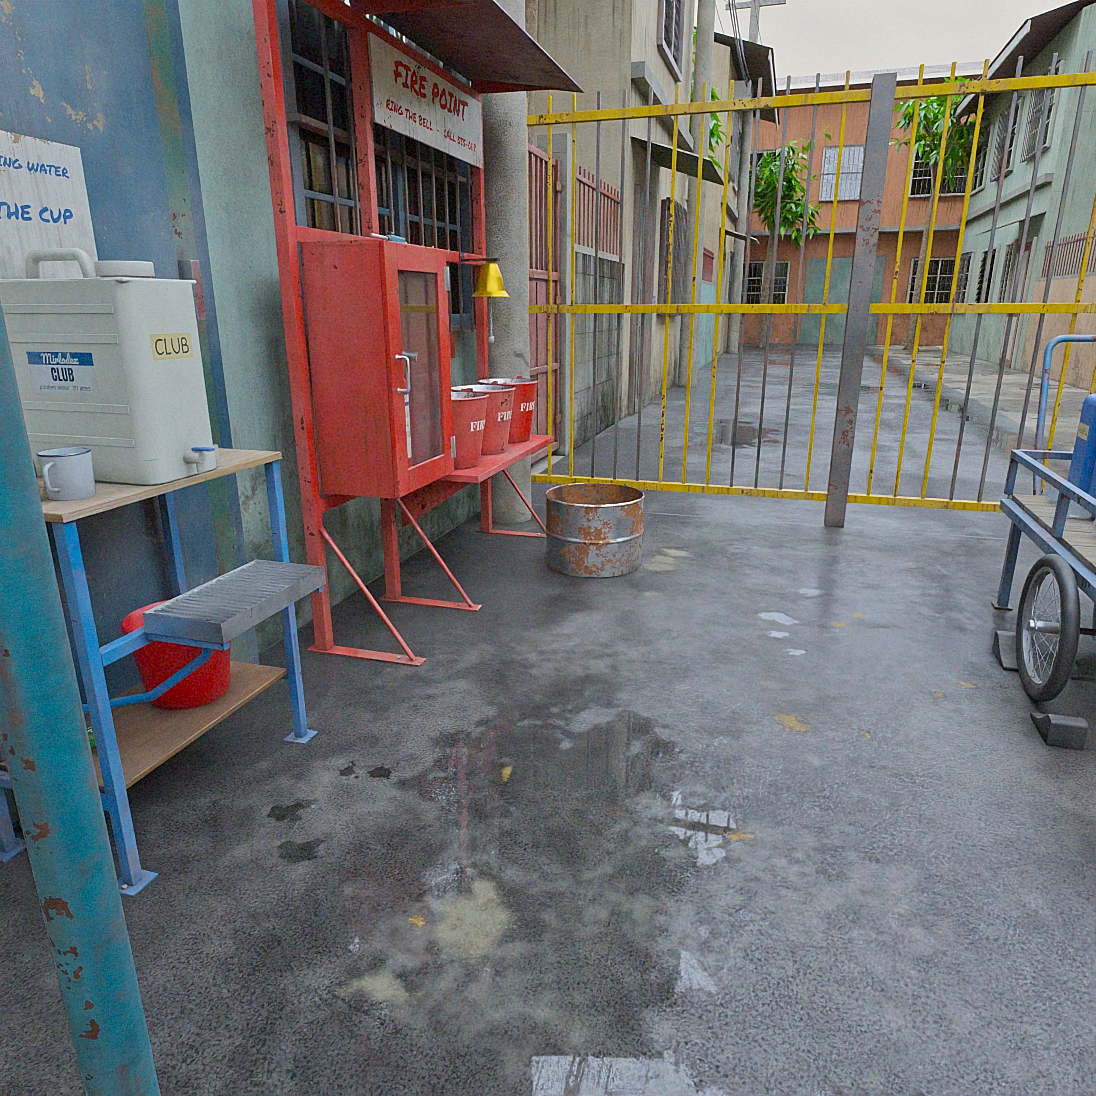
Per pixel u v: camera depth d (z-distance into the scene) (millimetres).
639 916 1367
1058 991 1216
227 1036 1144
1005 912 1374
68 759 597
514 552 3397
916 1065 1098
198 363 1472
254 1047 1127
